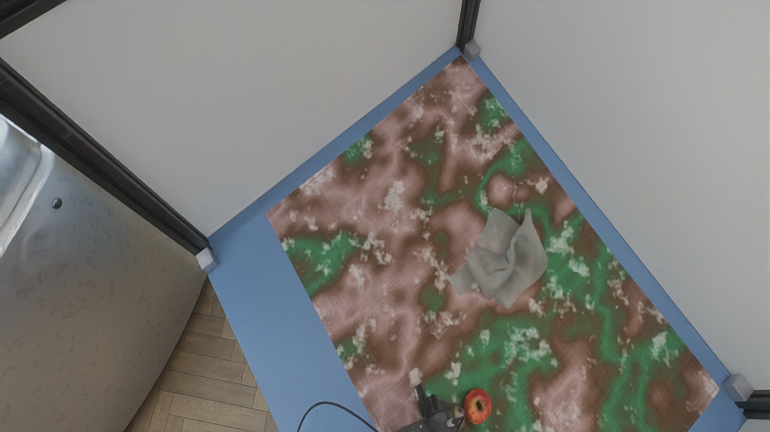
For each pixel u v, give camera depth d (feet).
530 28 3.363
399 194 3.729
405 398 3.210
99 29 1.927
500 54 3.871
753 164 2.337
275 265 3.538
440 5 3.605
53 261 3.397
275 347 3.333
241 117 2.916
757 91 2.143
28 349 3.439
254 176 3.476
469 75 4.119
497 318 3.392
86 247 3.675
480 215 3.668
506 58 3.821
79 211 3.517
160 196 2.907
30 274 3.238
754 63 2.094
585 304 3.428
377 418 3.167
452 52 4.210
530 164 3.819
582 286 3.473
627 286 3.472
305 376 3.265
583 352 3.311
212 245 3.594
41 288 3.364
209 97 2.613
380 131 3.926
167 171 2.795
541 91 3.616
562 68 3.266
